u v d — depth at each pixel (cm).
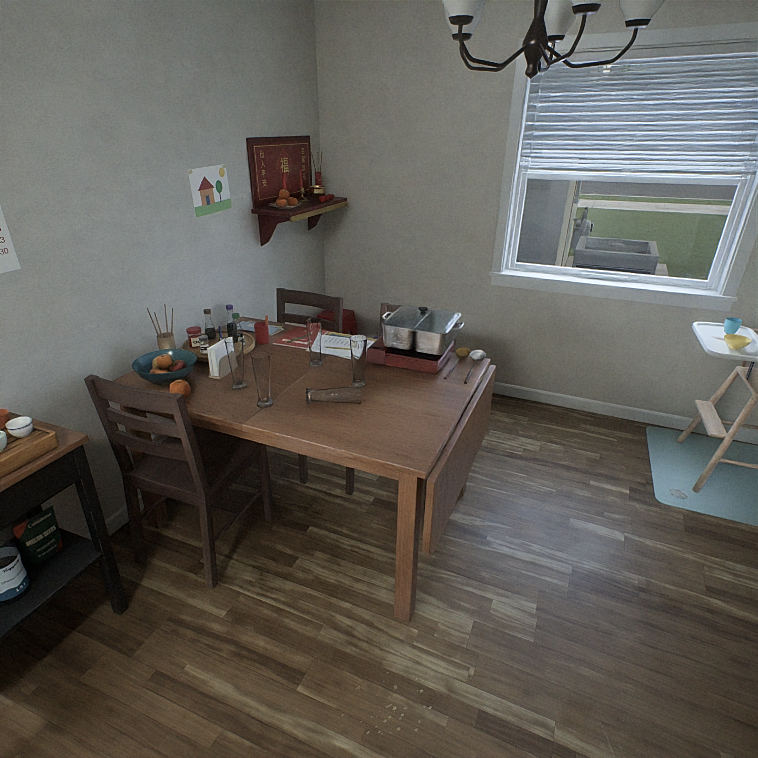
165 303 245.7
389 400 202.9
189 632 195.6
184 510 255.4
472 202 322.1
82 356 210.5
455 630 197.0
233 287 289.8
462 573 221.4
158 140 225.7
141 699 173.9
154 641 192.4
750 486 277.1
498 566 225.1
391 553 231.0
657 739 165.0
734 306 290.1
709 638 196.7
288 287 342.3
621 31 261.8
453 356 241.6
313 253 364.3
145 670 182.7
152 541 236.8
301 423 186.8
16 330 185.0
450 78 299.5
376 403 200.6
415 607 205.8
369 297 378.1
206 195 257.6
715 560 230.9
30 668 183.9
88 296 208.1
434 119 311.6
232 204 276.6
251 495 265.6
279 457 295.6
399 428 184.4
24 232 181.5
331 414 192.8
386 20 300.9
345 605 206.3
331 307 275.2
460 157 314.3
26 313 187.0
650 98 270.1
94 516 181.0
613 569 224.9
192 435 183.0
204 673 181.6
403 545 184.3
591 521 251.3
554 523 249.6
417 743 162.2
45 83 179.7
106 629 197.0
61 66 183.6
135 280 227.5
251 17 265.6
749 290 284.4
